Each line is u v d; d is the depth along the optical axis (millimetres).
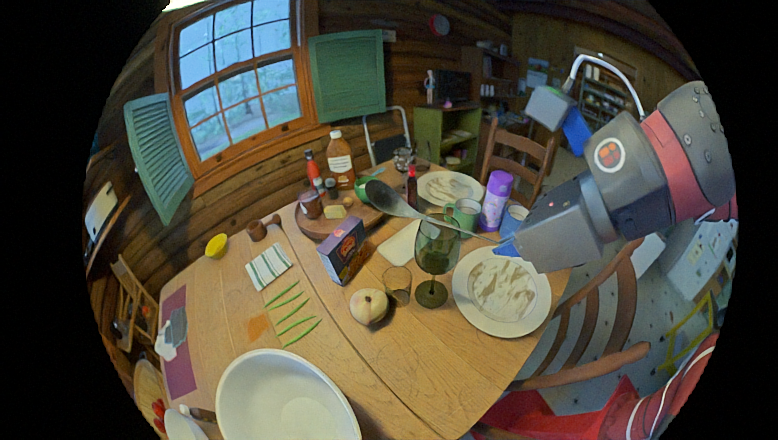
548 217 142
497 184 518
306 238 620
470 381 313
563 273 486
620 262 321
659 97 595
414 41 1124
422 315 433
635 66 661
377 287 490
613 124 74
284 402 250
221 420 110
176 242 671
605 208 104
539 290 437
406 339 390
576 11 645
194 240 795
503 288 465
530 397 698
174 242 658
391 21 916
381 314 389
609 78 1894
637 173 61
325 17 674
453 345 376
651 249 809
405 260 542
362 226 497
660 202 56
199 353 270
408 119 1538
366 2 723
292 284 479
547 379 286
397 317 430
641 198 63
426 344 381
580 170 2821
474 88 1586
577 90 2643
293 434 199
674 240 873
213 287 445
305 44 711
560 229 134
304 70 826
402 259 548
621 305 247
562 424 307
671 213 52
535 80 1902
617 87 1760
